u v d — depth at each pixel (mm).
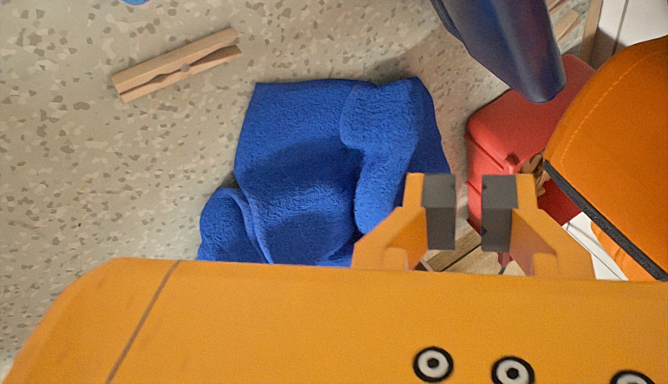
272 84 361
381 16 378
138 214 381
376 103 405
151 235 402
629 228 345
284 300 129
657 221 326
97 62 293
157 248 415
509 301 120
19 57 270
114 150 336
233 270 139
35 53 273
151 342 125
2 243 337
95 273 143
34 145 305
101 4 274
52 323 130
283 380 114
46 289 382
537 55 317
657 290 117
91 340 128
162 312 131
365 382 111
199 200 404
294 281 133
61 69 285
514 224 155
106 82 303
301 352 118
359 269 134
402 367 112
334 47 374
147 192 372
